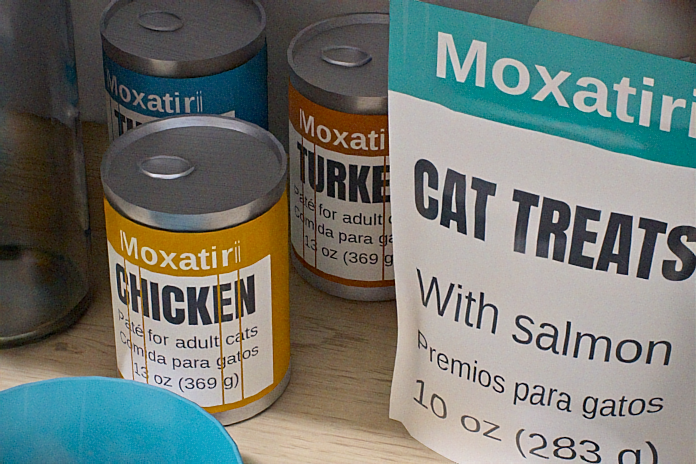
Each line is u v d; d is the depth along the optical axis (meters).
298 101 0.869
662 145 0.711
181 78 0.877
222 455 0.767
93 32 1.013
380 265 0.897
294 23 0.975
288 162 1.006
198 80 0.878
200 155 0.816
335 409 0.848
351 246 0.892
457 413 0.797
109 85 0.902
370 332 0.891
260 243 0.796
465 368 0.783
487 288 0.766
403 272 0.794
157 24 0.906
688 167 0.710
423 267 0.780
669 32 0.814
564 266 0.744
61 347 0.883
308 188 0.888
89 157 1.009
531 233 0.744
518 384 0.772
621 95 0.711
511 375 0.772
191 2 0.923
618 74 0.707
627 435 0.775
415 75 0.746
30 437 0.797
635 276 0.737
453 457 0.820
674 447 0.782
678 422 0.777
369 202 0.877
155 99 0.884
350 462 0.820
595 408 0.767
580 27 0.817
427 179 0.759
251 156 0.815
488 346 0.774
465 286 0.772
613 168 0.721
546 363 0.765
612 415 0.767
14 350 0.881
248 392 0.833
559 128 0.727
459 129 0.745
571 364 0.761
